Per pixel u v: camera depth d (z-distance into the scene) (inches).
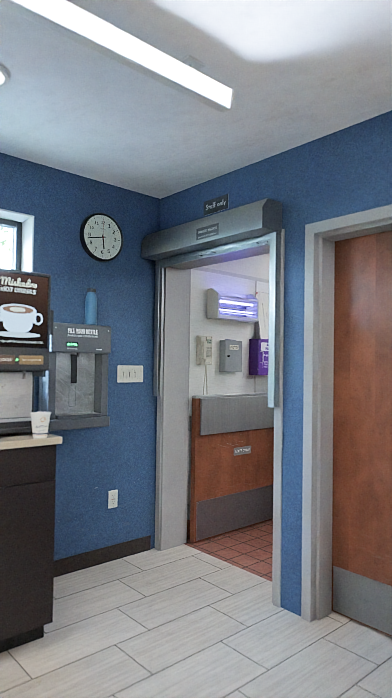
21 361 90.24
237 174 118.69
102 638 92.78
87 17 63.59
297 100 87.52
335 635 95.05
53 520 90.47
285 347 106.72
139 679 80.92
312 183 102.70
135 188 132.82
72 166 118.56
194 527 142.06
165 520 137.37
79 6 65.23
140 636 93.66
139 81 82.37
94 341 119.67
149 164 116.66
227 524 150.77
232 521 152.21
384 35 70.01
